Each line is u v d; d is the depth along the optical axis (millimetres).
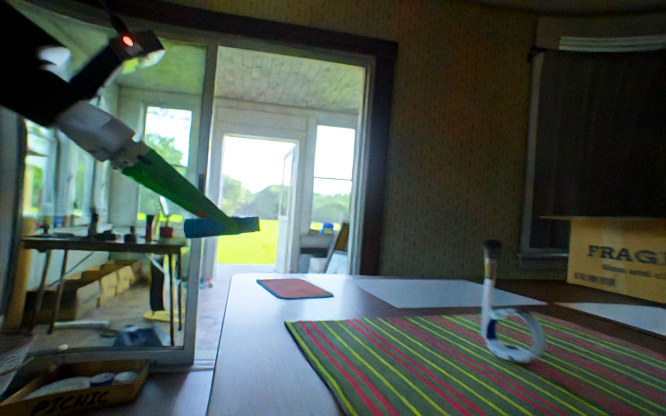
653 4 2395
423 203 2143
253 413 312
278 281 928
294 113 4538
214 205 362
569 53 2243
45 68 290
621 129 2329
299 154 4492
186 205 399
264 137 4437
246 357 436
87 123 280
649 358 537
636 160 2399
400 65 2100
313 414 317
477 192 2220
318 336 518
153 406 1497
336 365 419
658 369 503
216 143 4277
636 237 1014
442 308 750
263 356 442
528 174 2276
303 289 845
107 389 1499
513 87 2268
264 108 4457
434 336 548
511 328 612
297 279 973
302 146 4499
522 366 444
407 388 369
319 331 541
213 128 4331
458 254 2198
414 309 727
